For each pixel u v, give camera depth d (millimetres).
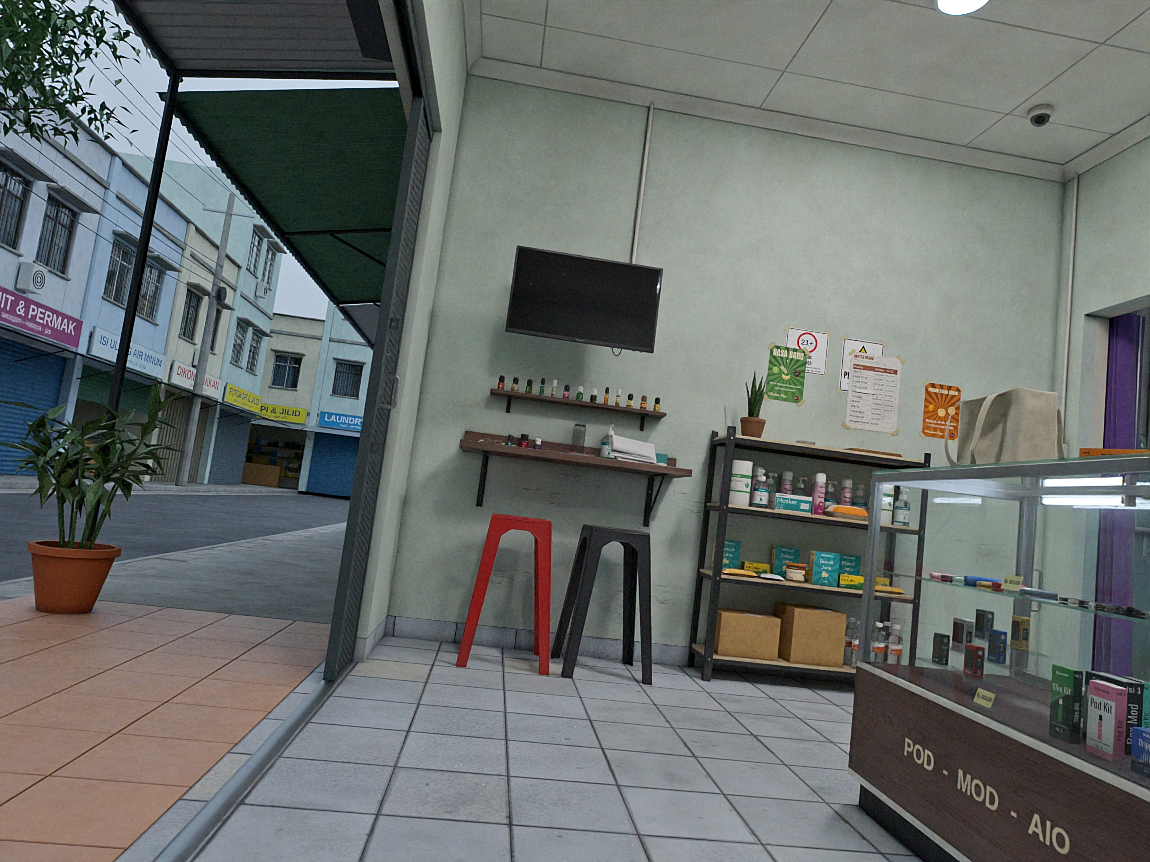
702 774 2202
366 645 3078
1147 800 1193
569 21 3515
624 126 4014
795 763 2417
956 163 4228
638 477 3856
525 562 3751
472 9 3478
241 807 1623
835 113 4004
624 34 3561
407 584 3674
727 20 3372
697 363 3947
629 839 1702
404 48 2607
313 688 2593
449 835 1612
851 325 4068
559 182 3944
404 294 3133
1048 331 4204
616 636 3772
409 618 3661
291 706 2364
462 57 3649
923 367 4096
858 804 2112
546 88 3980
